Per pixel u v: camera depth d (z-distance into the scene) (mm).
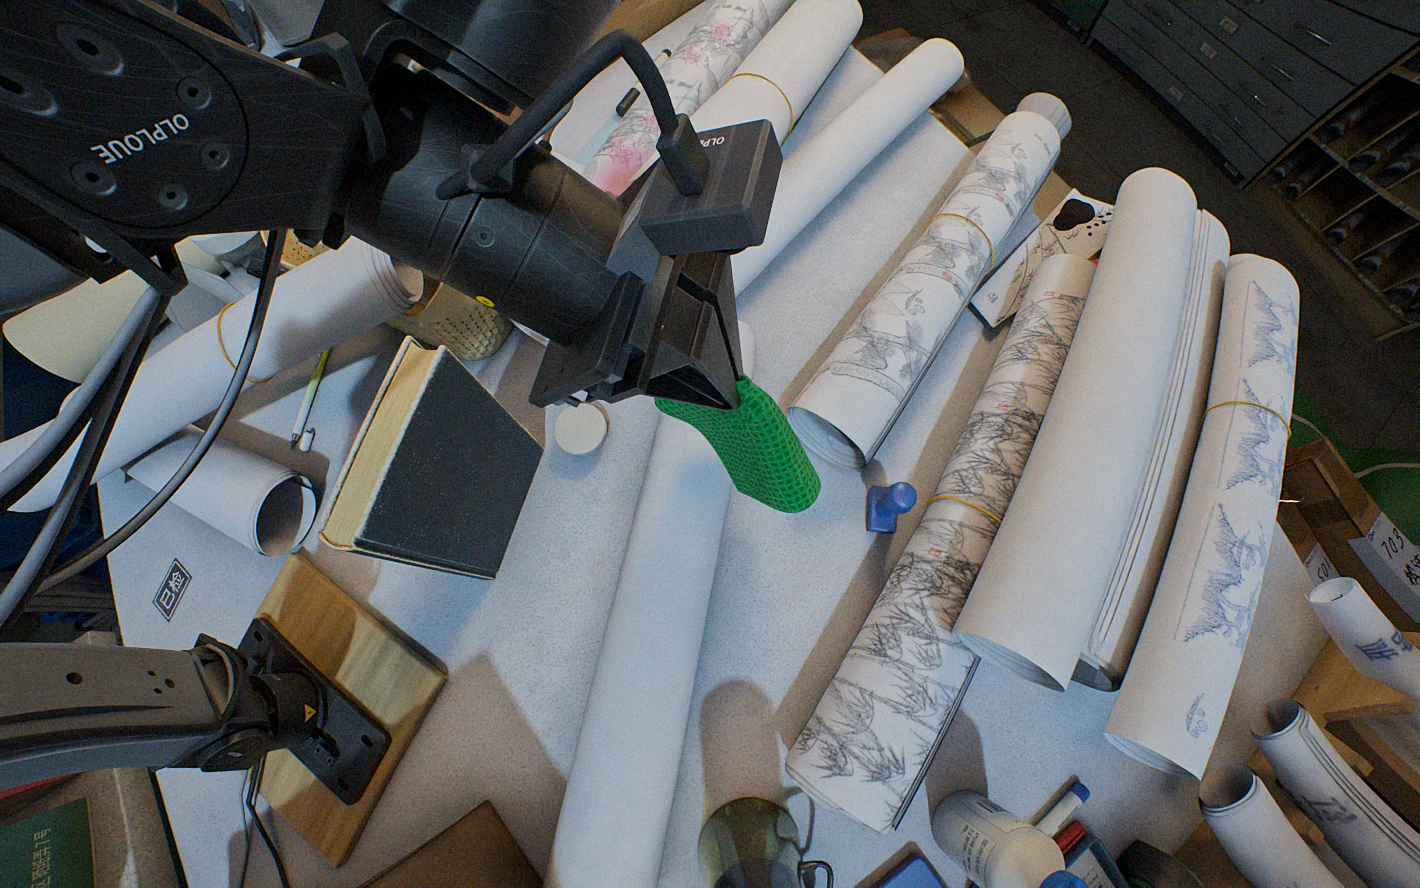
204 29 73
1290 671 409
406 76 136
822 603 439
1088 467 323
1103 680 365
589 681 418
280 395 496
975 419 437
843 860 375
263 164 97
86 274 86
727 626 433
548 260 166
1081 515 311
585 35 138
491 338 484
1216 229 455
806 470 327
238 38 79
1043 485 334
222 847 355
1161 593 324
